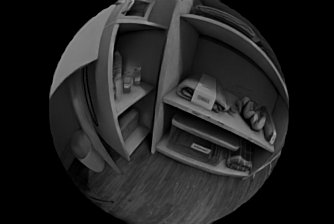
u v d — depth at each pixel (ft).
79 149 1.133
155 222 0.524
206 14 0.575
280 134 0.533
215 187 1.453
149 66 1.524
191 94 1.231
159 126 1.607
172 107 1.881
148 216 0.713
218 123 1.075
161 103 1.273
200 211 0.872
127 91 1.417
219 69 1.772
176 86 1.520
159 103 1.251
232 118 1.158
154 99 1.838
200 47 1.693
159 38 1.190
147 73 1.610
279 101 0.832
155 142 1.789
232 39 0.767
